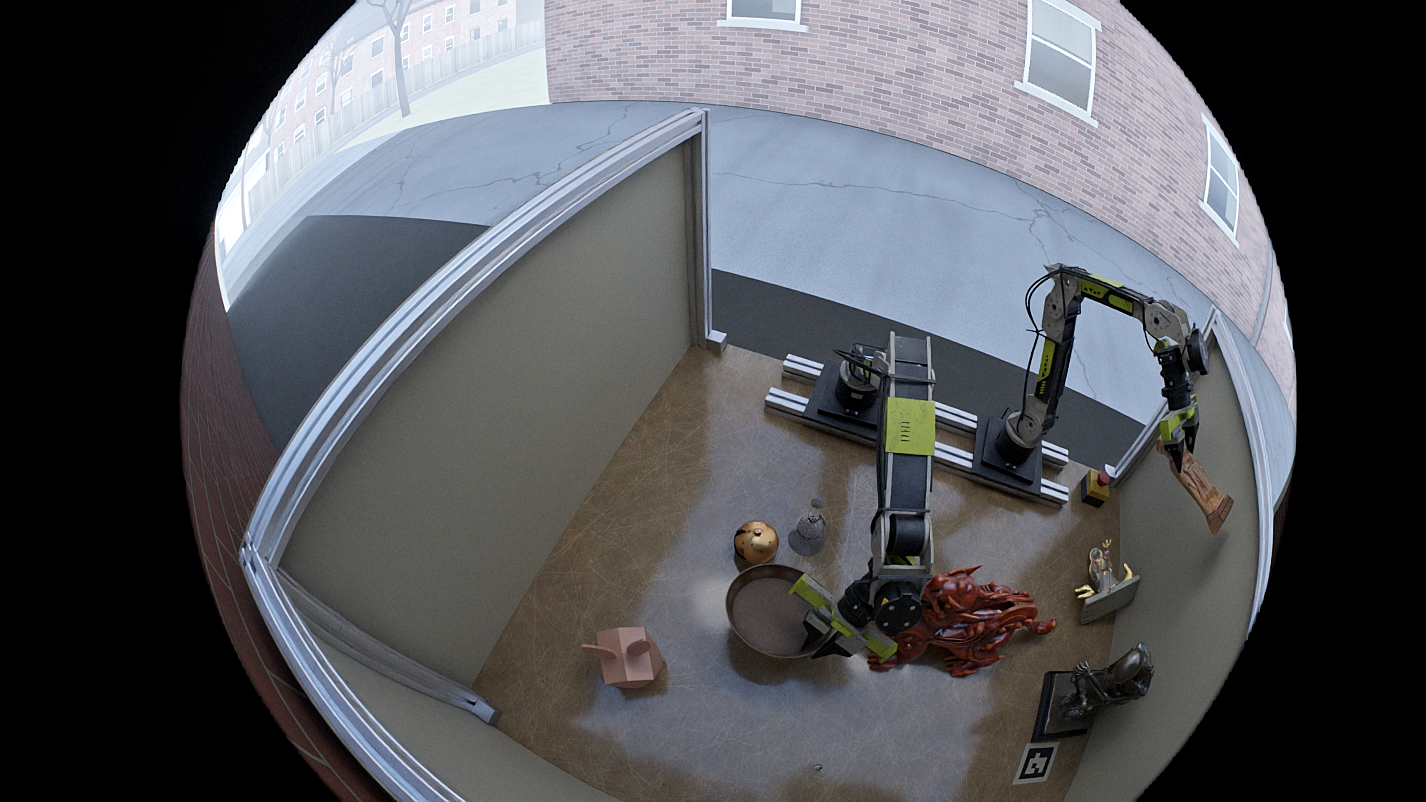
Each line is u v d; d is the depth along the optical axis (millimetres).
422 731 332
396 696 381
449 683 584
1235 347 474
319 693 164
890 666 750
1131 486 923
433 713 443
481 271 497
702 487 1015
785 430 1113
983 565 894
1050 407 866
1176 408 520
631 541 931
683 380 1203
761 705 730
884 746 666
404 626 515
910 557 652
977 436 1051
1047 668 722
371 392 380
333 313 2777
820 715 715
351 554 411
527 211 550
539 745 643
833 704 728
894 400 654
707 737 688
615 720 697
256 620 194
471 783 279
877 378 732
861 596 639
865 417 1061
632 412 1082
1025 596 703
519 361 667
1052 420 882
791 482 1027
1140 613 657
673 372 1219
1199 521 544
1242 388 426
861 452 1078
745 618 735
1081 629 765
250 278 3814
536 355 702
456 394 558
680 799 602
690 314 1205
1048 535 928
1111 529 920
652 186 837
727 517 972
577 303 760
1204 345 455
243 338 2743
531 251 609
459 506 614
